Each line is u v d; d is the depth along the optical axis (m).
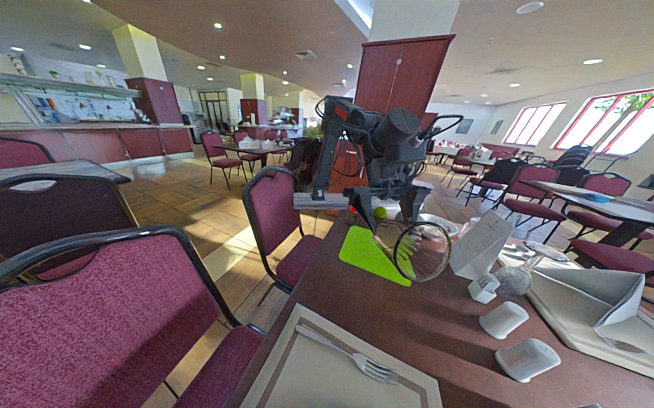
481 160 2.908
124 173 3.089
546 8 1.844
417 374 0.271
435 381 0.264
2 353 0.205
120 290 0.312
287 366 0.272
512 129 6.331
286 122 9.406
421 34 1.351
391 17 1.387
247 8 2.063
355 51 3.087
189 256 0.452
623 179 1.582
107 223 0.739
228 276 1.226
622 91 3.308
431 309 0.380
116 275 0.306
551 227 2.259
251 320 0.965
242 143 2.192
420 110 1.530
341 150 1.653
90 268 0.282
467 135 8.560
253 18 2.270
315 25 2.346
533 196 1.888
